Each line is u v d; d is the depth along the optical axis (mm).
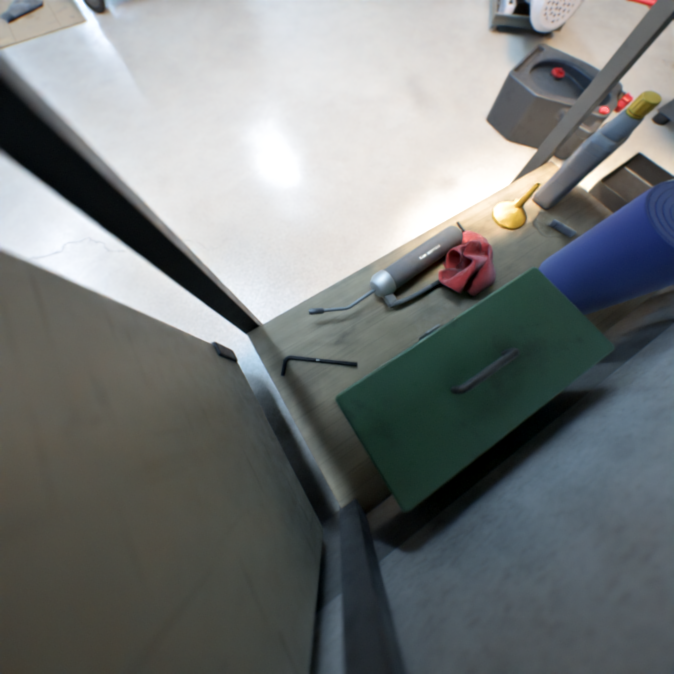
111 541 153
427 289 595
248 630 210
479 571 278
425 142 1068
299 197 977
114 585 143
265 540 306
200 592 189
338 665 277
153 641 145
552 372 397
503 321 422
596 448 336
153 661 140
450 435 368
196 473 258
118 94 1154
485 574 271
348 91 1165
